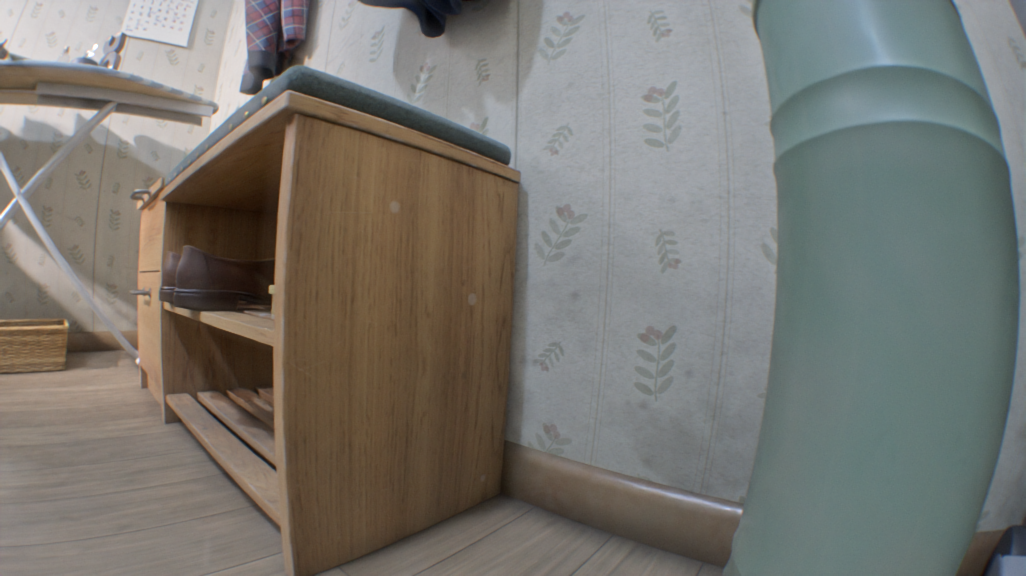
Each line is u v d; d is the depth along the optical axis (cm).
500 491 56.6
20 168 101.0
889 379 14.0
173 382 71.7
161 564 32.8
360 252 37.8
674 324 42.6
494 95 57.9
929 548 10.6
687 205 41.2
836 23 14.3
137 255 138.8
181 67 139.7
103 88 97.7
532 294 54.7
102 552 31.6
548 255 53.0
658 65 41.9
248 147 40.5
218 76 151.4
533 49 53.1
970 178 9.7
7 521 29.2
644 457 44.7
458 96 62.5
